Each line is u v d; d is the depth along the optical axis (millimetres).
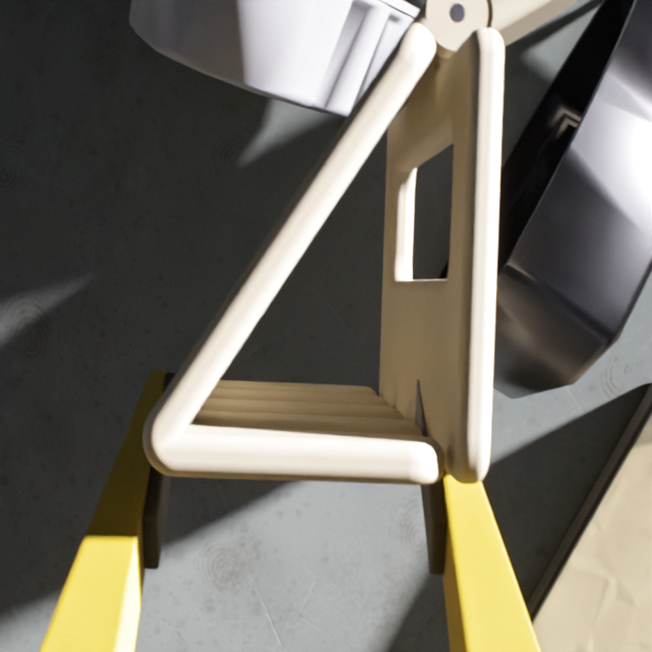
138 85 363
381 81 168
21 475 367
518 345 306
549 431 370
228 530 369
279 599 370
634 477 357
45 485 368
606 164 302
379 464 169
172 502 369
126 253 365
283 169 365
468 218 170
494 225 170
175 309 366
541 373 311
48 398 366
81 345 366
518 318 301
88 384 366
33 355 366
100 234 365
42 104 363
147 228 365
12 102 362
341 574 370
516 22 201
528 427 370
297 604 371
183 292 366
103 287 365
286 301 366
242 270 366
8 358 366
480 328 170
